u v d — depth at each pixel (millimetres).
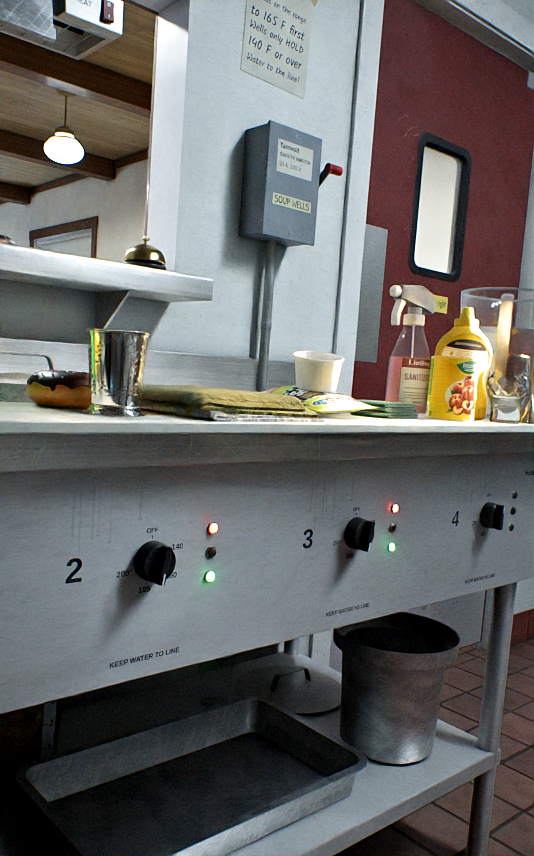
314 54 1801
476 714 2202
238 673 1778
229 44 1636
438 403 1180
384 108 2048
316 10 1787
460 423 1125
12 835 1122
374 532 1096
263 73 1705
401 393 1264
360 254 1975
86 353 1478
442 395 1175
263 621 969
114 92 4585
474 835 1505
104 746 1282
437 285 2303
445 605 2556
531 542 1410
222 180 1670
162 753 1359
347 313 1971
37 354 1110
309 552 1010
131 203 6422
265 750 1423
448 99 2224
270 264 1743
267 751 1420
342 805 1261
